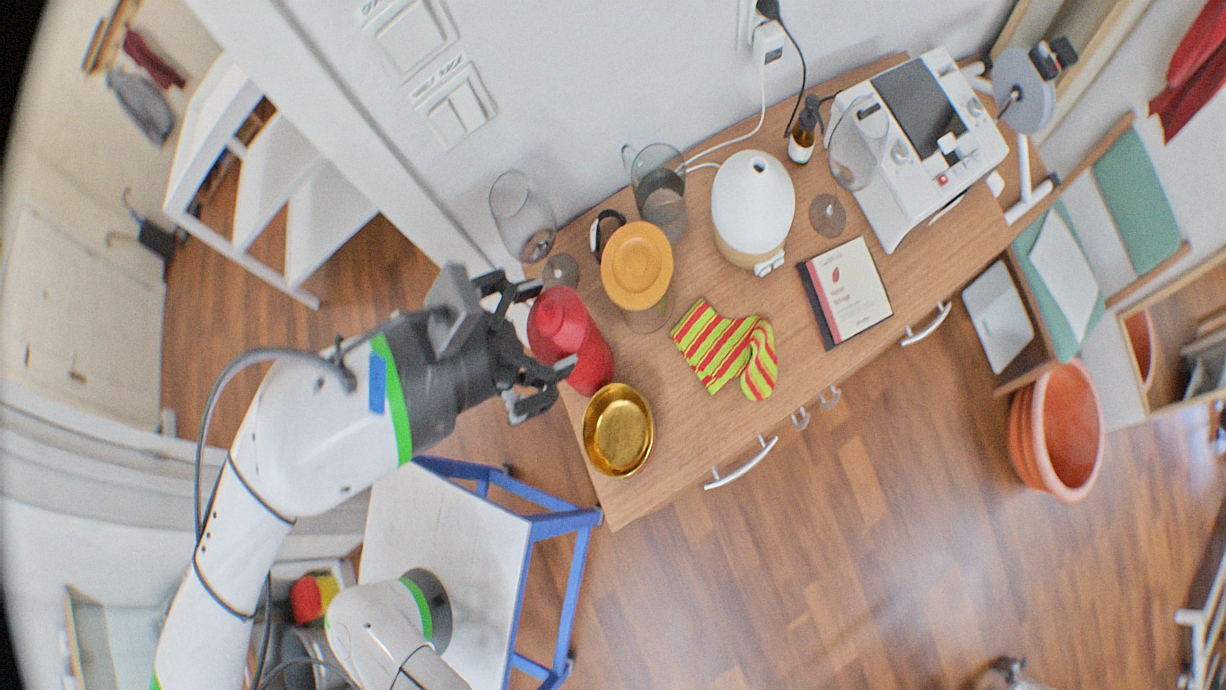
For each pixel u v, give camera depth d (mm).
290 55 242
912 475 1424
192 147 807
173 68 1132
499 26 394
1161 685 1096
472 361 386
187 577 222
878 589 1369
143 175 1336
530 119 528
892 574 1373
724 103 714
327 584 1272
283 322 1677
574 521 1077
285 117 1194
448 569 760
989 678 1270
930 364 1484
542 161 604
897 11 682
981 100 886
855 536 1404
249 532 276
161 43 942
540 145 577
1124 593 1242
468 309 311
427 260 1658
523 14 399
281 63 240
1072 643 1245
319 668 1081
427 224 538
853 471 1440
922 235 704
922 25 749
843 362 675
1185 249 648
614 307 707
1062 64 591
